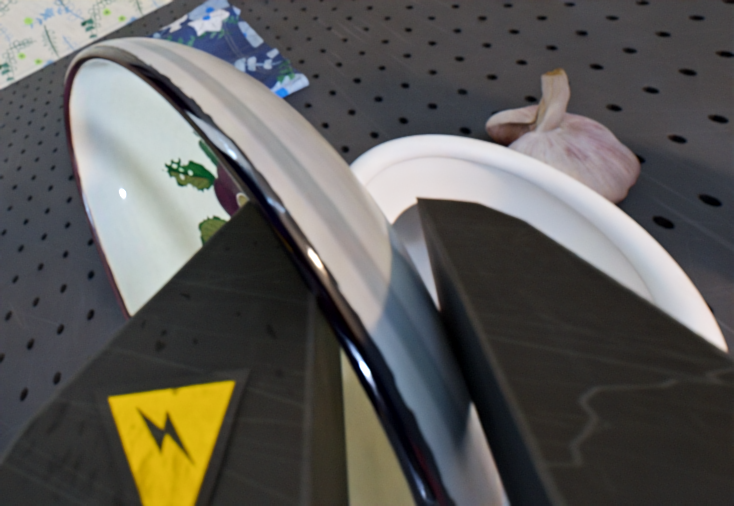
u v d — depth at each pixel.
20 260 0.306
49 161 0.396
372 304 0.052
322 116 0.293
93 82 0.147
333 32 0.368
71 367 0.225
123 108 0.162
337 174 0.068
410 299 0.056
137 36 0.545
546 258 0.051
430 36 0.311
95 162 0.174
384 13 0.358
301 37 0.383
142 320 0.054
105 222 0.173
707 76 0.205
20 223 0.341
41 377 0.227
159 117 0.155
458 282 0.050
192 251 0.159
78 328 0.242
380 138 0.258
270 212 0.057
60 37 0.586
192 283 0.059
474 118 0.241
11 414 0.218
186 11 0.542
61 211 0.331
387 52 0.317
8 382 0.233
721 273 0.150
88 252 0.285
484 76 0.262
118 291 0.161
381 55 0.318
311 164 0.066
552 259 0.051
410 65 0.296
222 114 0.069
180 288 0.058
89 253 0.284
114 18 0.591
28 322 0.260
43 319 0.257
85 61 0.117
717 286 0.148
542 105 0.188
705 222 0.163
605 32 0.250
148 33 0.538
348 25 0.366
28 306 0.270
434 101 0.263
